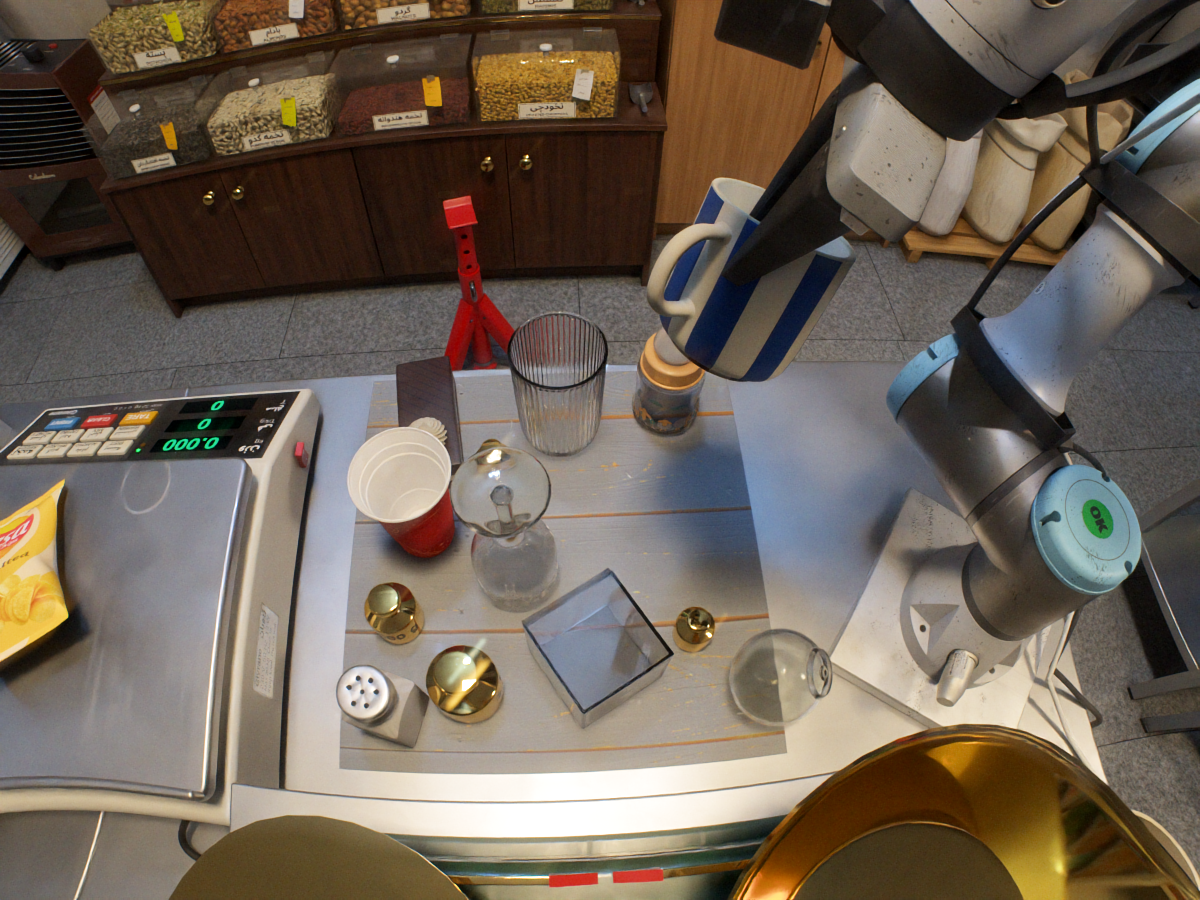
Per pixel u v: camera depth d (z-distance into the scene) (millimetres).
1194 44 170
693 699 517
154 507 453
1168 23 1719
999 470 404
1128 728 1271
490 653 534
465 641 538
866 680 510
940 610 490
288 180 1518
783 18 164
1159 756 1236
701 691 521
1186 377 1880
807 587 571
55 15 1537
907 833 217
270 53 1385
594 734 502
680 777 486
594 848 303
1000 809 205
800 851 198
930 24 174
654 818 324
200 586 423
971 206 2025
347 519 595
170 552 435
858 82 220
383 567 569
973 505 423
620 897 240
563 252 1824
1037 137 1669
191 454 520
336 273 1817
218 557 436
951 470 436
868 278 2014
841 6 192
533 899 239
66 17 1542
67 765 347
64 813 433
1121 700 1308
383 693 422
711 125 1679
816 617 556
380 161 1511
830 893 206
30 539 395
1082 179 345
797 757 493
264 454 521
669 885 243
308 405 604
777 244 271
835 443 648
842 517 606
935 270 2057
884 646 525
